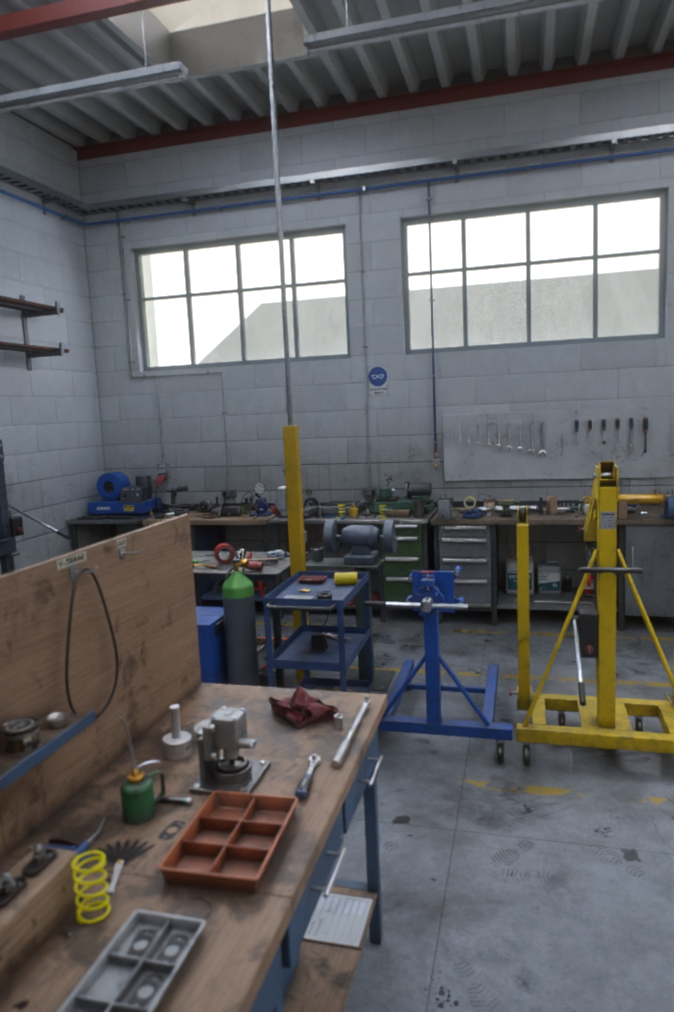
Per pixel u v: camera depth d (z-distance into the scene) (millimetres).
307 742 2027
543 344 6082
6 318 5920
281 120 6319
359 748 1977
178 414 6988
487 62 5709
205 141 6535
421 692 4490
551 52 5379
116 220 6804
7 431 5919
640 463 5929
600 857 2803
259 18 5275
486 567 5677
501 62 5719
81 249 6935
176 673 2327
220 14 5346
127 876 1470
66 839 1609
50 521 6443
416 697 4417
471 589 5733
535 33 5291
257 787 1796
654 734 3395
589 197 5815
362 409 6504
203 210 6570
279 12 5232
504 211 6016
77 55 5312
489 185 5953
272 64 4009
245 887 1397
